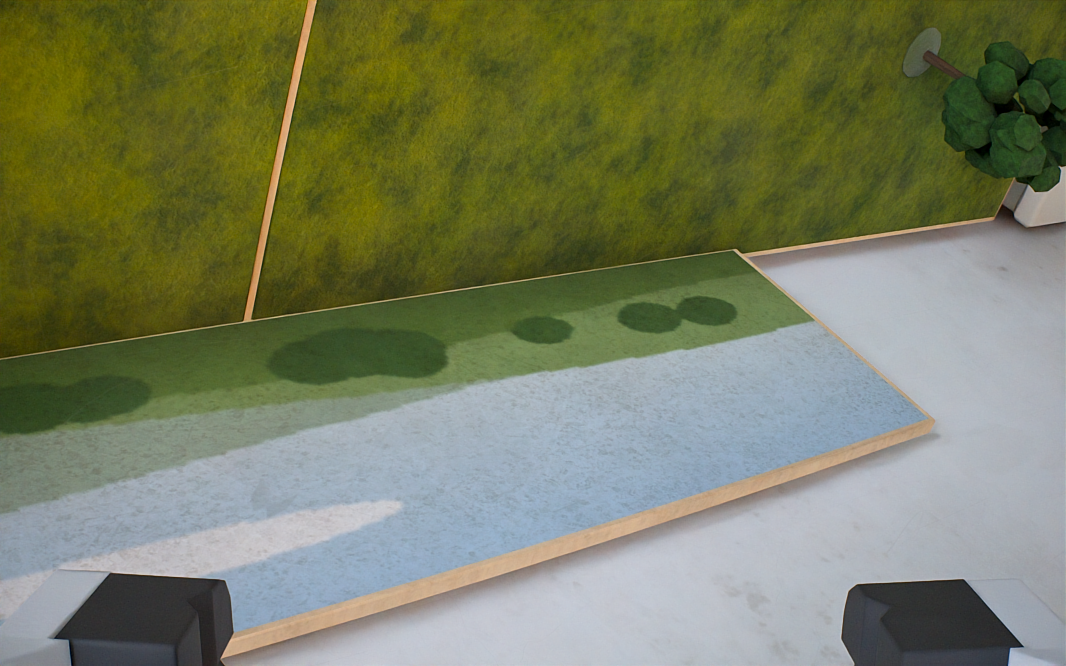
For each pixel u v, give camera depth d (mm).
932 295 853
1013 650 88
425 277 617
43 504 441
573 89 598
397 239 591
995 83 677
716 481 564
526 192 622
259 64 489
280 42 489
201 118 488
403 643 477
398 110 544
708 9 618
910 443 691
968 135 693
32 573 414
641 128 643
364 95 529
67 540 431
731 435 597
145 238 507
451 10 528
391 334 588
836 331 772
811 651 533
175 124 483
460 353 591
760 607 548
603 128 627
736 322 685
